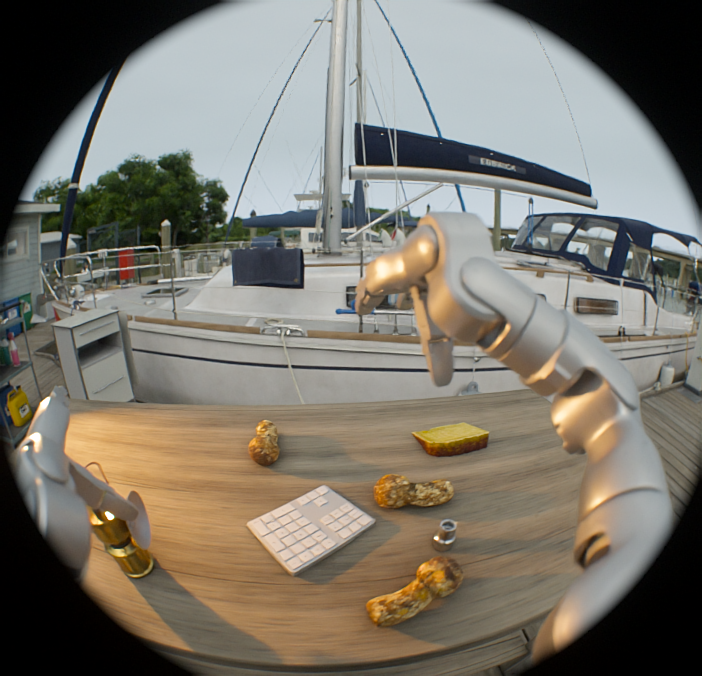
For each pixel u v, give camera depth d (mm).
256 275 2270
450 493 460
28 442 148
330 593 316
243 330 2317
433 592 283
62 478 146
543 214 4638
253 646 226
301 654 225
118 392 1869
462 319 214
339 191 3638
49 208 4873
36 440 152
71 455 474
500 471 537
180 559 330
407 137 3448
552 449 581
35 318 3338
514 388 2430
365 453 609
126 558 264
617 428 167
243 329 2315
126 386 1948
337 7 2648
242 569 338
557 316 203
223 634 233
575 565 301
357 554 381
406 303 430
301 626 264
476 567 343
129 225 29203
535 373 210
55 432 187
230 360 2410
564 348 192
